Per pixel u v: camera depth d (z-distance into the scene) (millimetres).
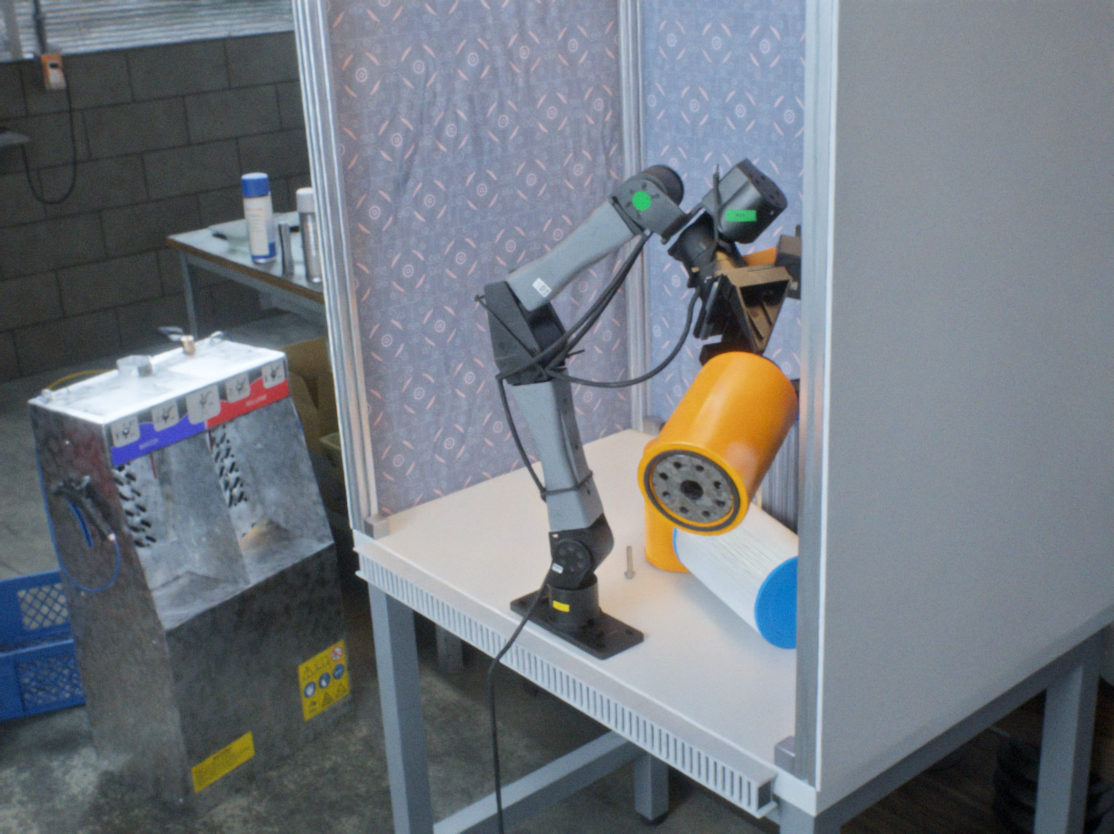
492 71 2072
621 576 1928
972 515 1515
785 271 1457
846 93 1207
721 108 2120
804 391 1319
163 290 5740
